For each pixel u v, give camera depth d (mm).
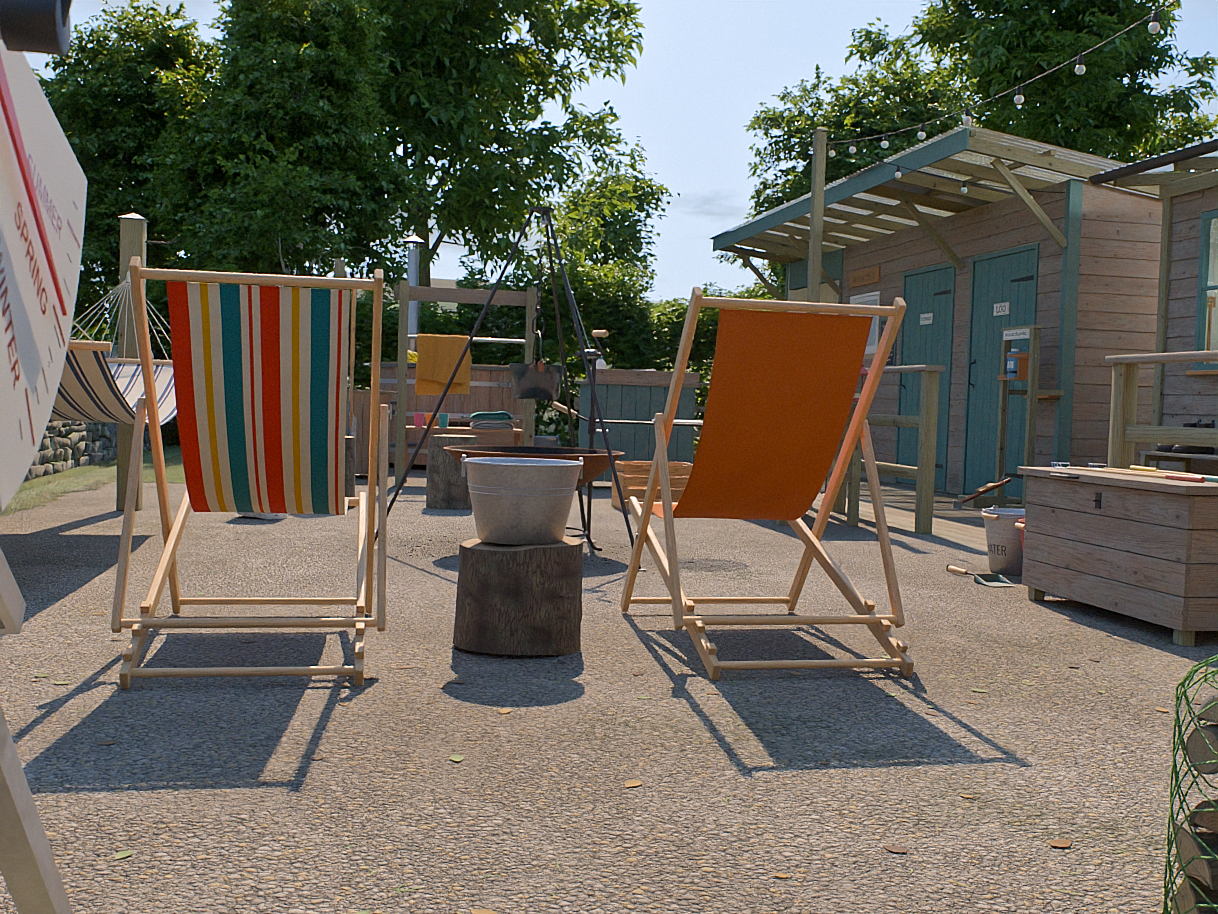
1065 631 3860
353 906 1614
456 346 9388
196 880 1680
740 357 3271
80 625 3432
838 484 3680
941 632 3776
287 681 2858
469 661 3143
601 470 5330
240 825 1900
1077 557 4185
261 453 3205
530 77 24536
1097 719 2745
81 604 3761
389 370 11167
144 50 18862
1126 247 8811
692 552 5612
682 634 3608
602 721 2597
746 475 3526
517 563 3173
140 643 2853
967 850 1896
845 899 1692
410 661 3119
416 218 22526
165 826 1884
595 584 4535
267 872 1718
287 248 16569
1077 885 1766
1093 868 1834
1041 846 1923
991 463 9723
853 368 3350
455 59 22794
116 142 17716
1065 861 1860
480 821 1958
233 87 17261
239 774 2153
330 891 1661
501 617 3174
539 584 3188
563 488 3246
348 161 16849
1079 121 28970
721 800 2102
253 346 3018
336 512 3504
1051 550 4345
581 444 9706
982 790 2202
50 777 2097
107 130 17680
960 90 17468
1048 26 28001
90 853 1763
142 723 2456
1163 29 28432
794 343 3278
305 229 15531
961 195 9778
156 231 17539
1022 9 27742
